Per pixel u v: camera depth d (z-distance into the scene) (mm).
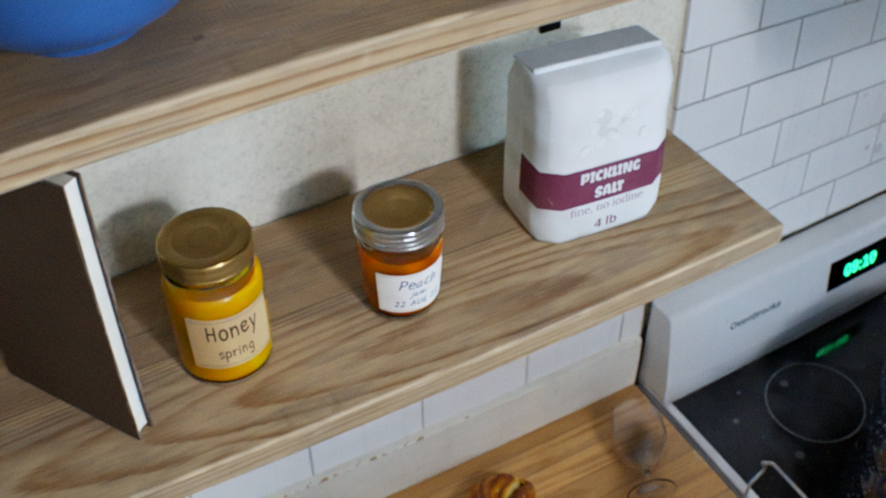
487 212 1016
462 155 1090
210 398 845
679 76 1176
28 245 714
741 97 1249
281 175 990
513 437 1419
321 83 637
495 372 1331
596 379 1436
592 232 986
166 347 889
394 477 1338
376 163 1039
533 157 931
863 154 1471
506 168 993
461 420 1338
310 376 862
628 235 986
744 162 1330
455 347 883
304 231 1001
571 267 955
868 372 1482
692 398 1459
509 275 949
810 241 1478
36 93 604
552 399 1411
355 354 880
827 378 1477
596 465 1387
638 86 903
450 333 896
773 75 1255
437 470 1377
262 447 809
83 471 789
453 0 673
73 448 806
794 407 1438
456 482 1373
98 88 605
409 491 1364
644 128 929
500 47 1029
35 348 808
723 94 1228
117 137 589
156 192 931
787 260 1449
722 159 1302
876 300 1596
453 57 1008
